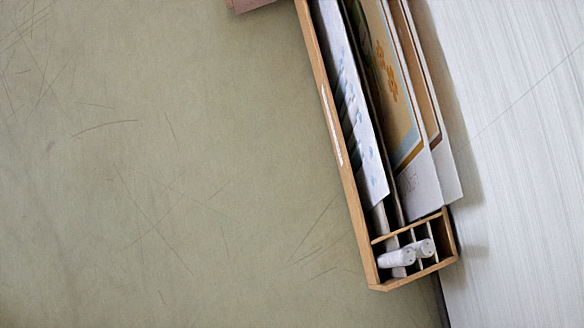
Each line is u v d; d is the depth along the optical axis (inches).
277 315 50.67
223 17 54.54
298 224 51.79
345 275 51.16
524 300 29.10
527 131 24.40
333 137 49.37
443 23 32.29
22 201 52.06
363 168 45.56
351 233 51.67
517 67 23.80
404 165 40.30
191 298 50.86
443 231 41.01
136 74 53.79
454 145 36.19
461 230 38.93
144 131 52.99
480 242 35.15
